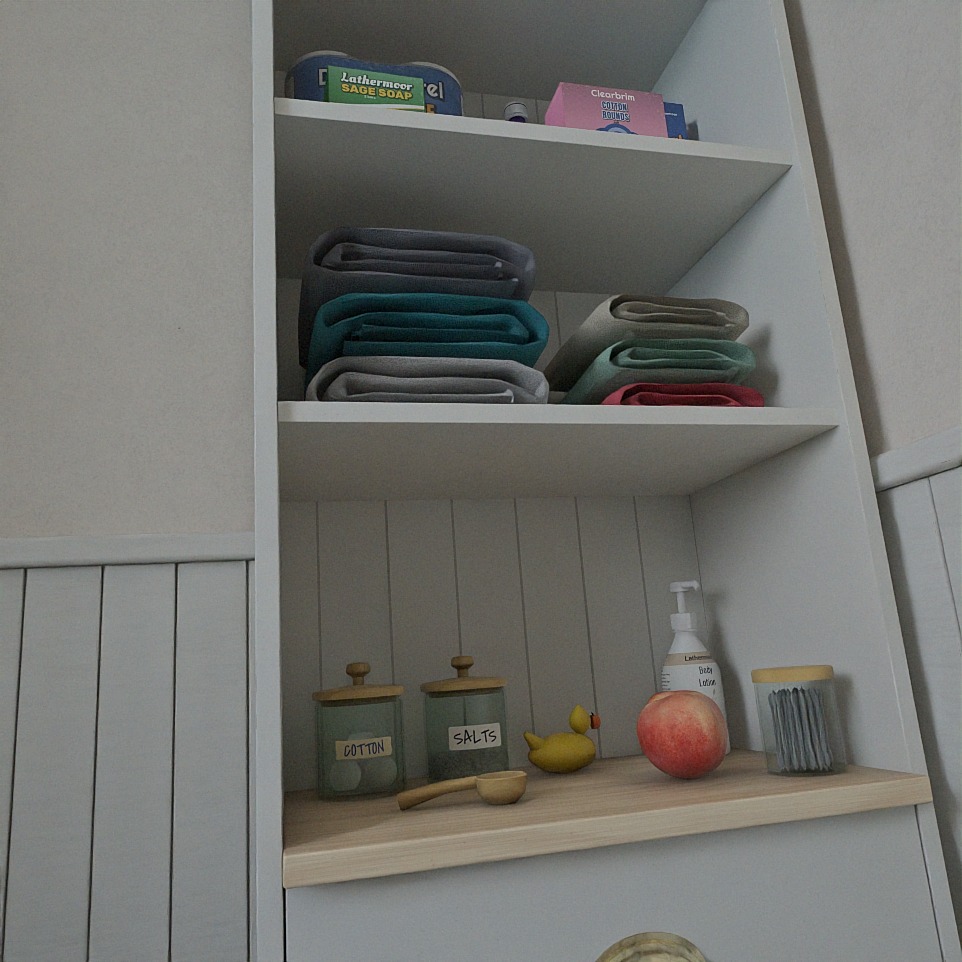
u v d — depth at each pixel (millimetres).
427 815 652
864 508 745
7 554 864
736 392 827
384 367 729
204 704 890
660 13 1018
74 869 823
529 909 590
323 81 908
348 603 922
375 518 954
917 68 753
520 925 586
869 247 818
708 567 1017
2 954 798
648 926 608
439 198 853
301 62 920
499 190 847
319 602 914
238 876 857
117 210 1014
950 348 720
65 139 1020
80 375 955
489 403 754
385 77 780
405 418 669
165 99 1066
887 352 795
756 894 633
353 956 555
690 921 616
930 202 740
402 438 714
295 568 917
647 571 1021
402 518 961
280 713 582
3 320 949
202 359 994
